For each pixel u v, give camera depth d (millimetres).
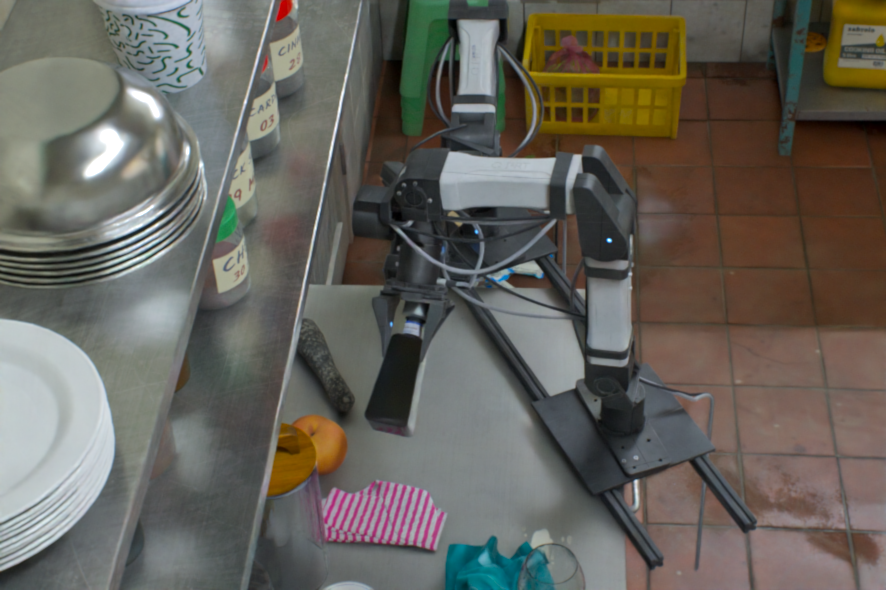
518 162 2065
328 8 2170
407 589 2153
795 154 4163
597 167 2056
